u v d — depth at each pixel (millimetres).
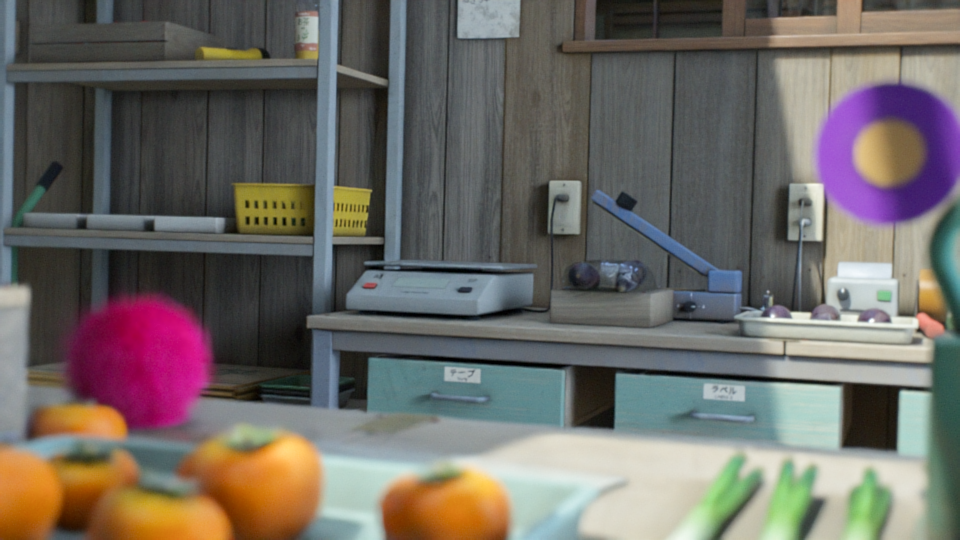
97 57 2882
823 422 2137
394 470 812
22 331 910
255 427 1204
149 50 2838
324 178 2626
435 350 2367
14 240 2881
